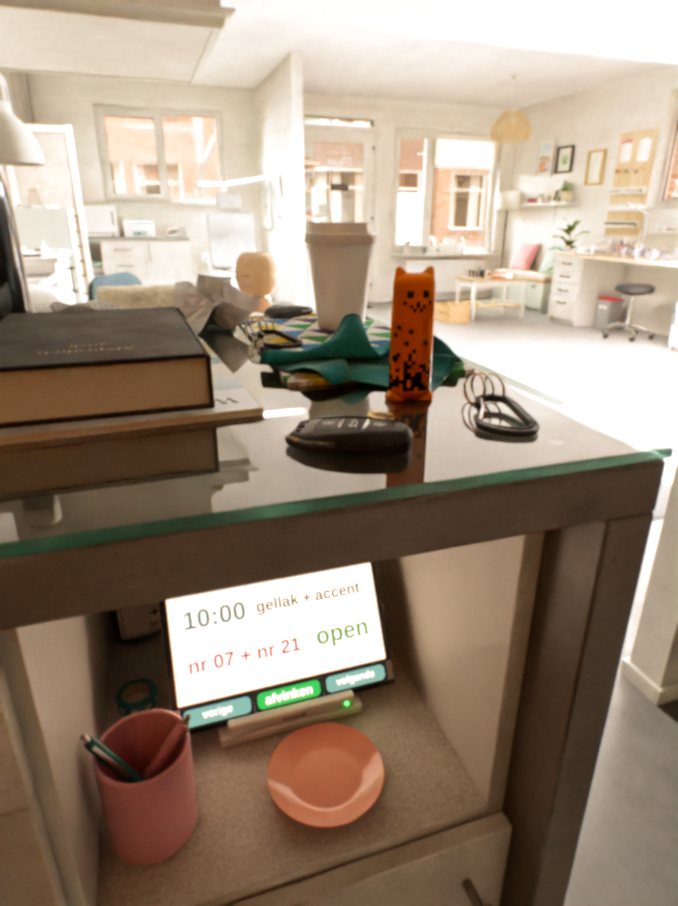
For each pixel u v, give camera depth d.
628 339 5.803
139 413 0.411
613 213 6.499
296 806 0.544
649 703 1.448
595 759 0.481
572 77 6.115
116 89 6.365
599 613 0.416
